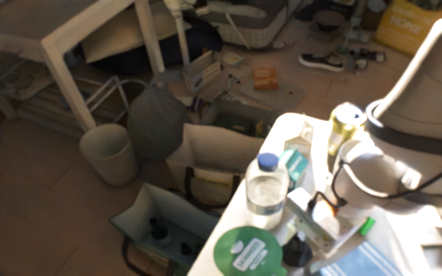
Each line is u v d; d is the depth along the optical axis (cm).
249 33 212.4
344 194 45.9
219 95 189.9
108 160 137.5
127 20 190.0
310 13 245.0
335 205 43.4
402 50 210.2
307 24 240.1
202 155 155.9
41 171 164.3
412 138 35.0
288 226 57.7
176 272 115.5
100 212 147.4
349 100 185.5
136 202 119.9
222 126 166.5
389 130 36.6
